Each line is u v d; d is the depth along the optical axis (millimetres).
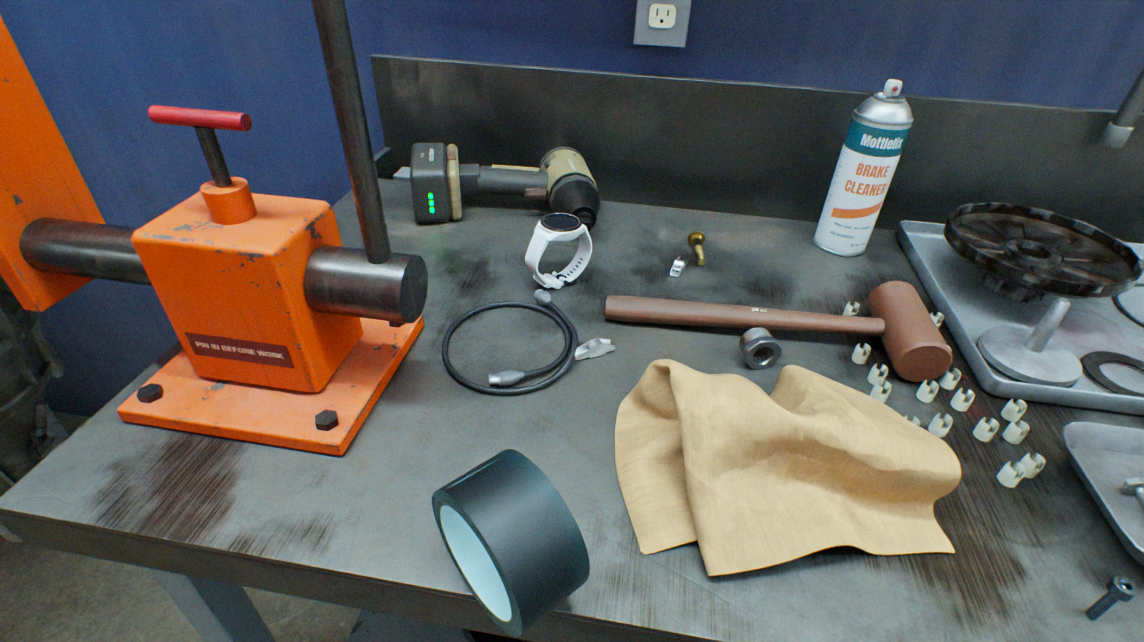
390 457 469
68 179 514
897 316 572
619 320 618
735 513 408
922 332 543
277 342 464
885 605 383
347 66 362
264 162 1044
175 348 567
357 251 459
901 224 781
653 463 456
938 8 743
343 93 370
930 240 787
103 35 951
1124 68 748
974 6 736
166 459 460
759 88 807
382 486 446
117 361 1457
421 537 413
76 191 523
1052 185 819
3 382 656
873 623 374
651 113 852
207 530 412
